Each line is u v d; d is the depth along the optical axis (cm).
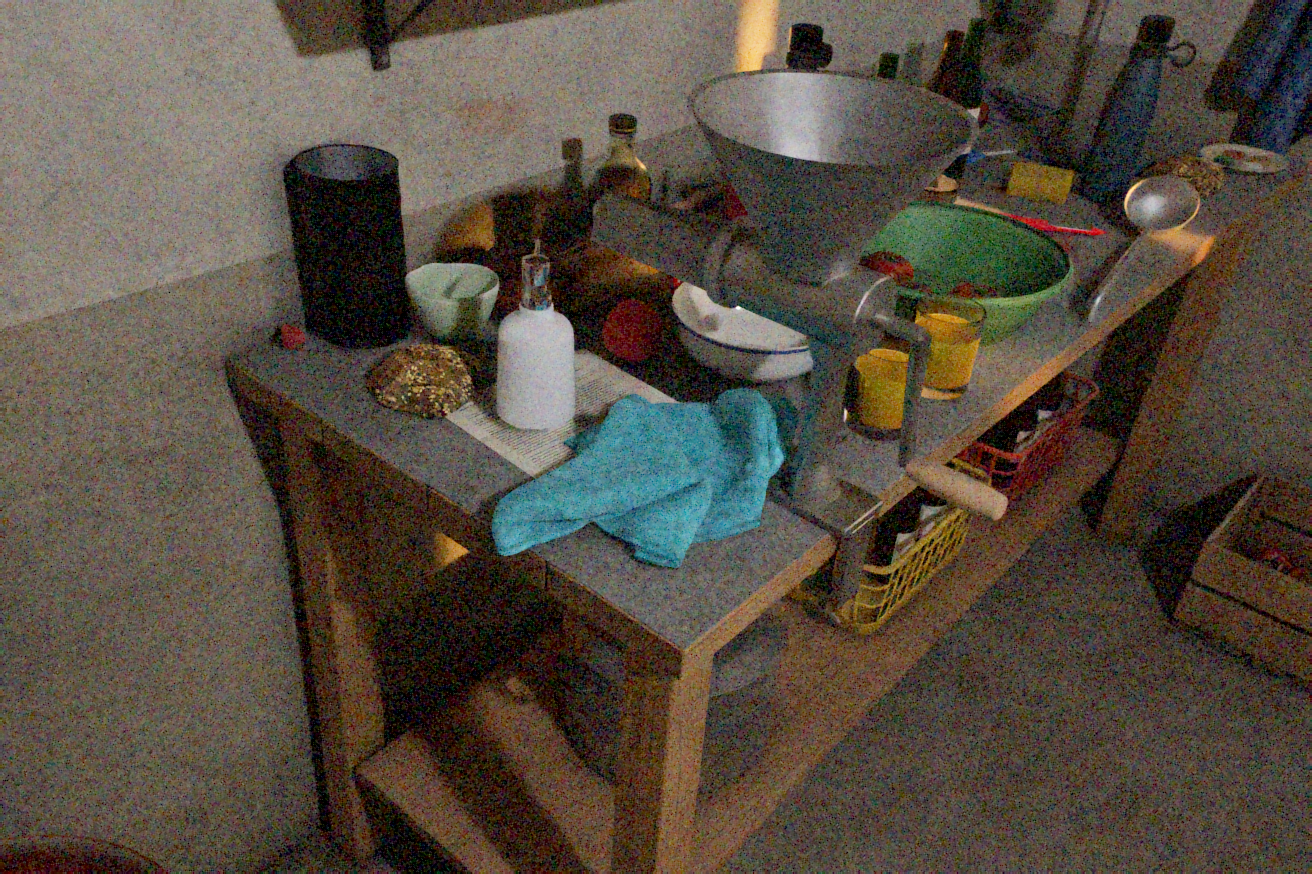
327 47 118.4
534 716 163.4
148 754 139.5
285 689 152.4
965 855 174.4
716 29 165.3
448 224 140.2
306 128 120.1
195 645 137.6
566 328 111.3
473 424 116.3
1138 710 202.4
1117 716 200.7
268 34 113.1
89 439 116.2
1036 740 194.4
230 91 112.4
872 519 108.3
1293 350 223.5
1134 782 189.1
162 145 109.6
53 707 126.7
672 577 98.6
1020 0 229.9
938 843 175.6
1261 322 224.9
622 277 134.0
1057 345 140.3
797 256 94.3
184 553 130.6
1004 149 199.8
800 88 101.1
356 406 117.5
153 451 122.1
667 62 159.8
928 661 207.5
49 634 122.4
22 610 119.0
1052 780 187.7
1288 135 203.9
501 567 113.1
